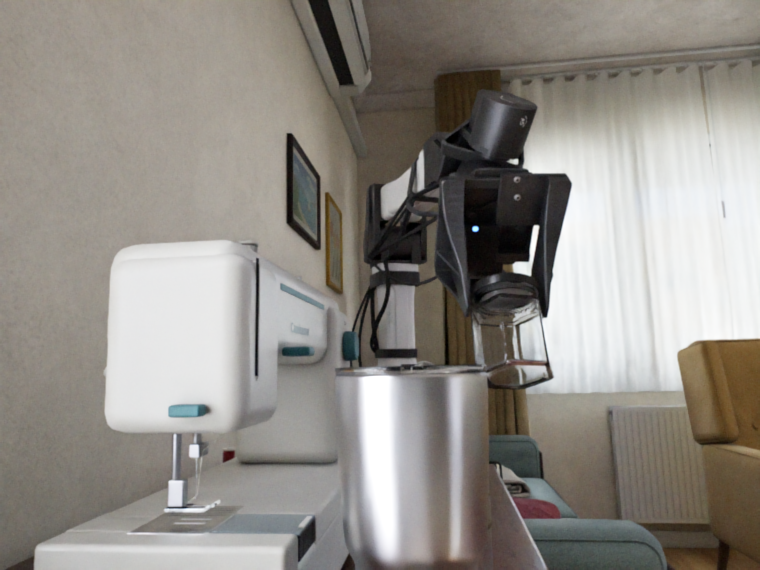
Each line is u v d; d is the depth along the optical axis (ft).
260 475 1.839
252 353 1.224
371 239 2.770
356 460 1.020
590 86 10.070
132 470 2.645
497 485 2.851
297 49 6.275
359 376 1.032
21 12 2.046
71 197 2.284
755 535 6.313
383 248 2.603
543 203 1.601
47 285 2.123
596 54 9.478
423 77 10.095
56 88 2.220
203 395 1.164
